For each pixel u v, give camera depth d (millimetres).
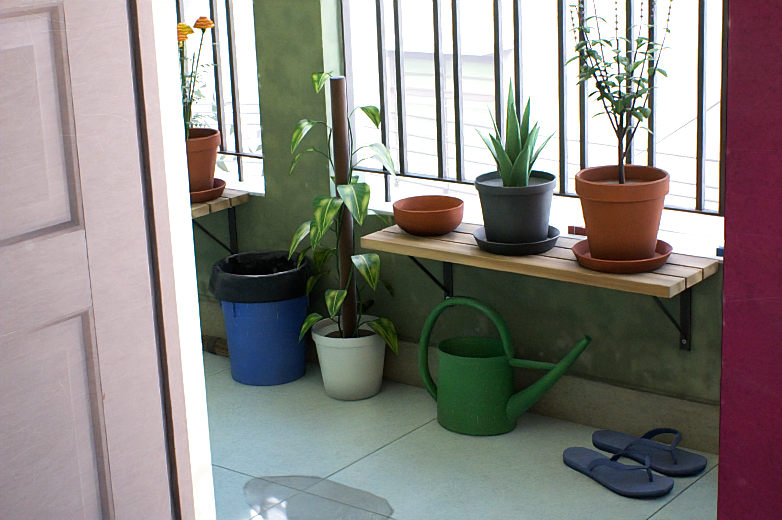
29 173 1749
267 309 3262
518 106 3023
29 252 1759
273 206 3430
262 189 3476
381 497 2730
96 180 1827
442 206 3087
